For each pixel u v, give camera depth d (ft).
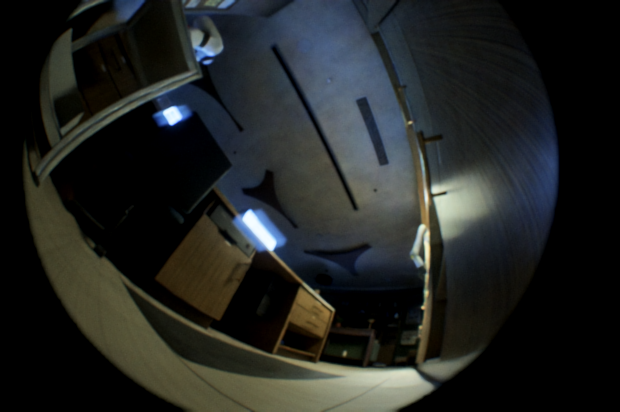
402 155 9.293
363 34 6.726
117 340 0.289
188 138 3.149
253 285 5.266
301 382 1.120
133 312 0.833
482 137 0.347
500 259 0.245
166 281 2.497
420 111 1.401
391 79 4.993
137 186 2.621
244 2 4.947
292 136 11.019
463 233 0.656
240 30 8.223
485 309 0.244
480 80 0.264
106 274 1.155
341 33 7.019
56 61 0.536
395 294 16.812
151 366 0.291
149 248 3.422
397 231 12.520
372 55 7.134
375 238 13.709
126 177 2.729
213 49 2.866
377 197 11.427
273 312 4.841
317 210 13.946
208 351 1.082
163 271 2.522
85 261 0.830
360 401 0.526
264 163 12.994
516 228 0.188
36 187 0.479
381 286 18.274
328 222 14.316
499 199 0.284
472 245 0.508
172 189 2.783
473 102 0.346
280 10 7.123
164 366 0.369
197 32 2.438
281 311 4.775
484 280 0.326
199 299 2.853
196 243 3.207
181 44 1.777
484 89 0.261
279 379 1.052
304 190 13.194
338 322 9.933
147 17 1.745
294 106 9.891
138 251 3.604
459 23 0.232
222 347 1.635
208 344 1.403
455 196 0.787
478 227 0.448
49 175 1.412
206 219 3.526
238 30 8.247
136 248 3.843
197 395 0.253
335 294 20.711
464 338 0.311
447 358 0.387
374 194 11.377
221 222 3.795
